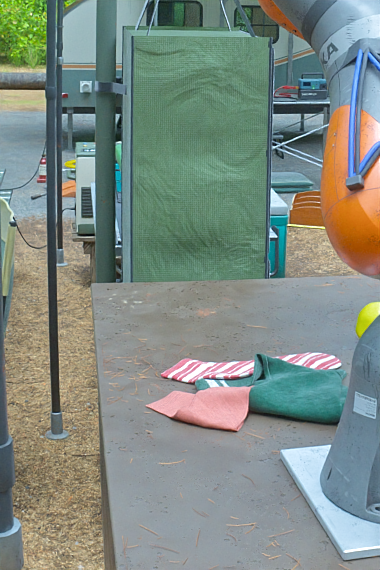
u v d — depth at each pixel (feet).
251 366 5.692
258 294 7.110
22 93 46.029
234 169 7.729
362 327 6.057
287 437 4.833
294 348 6.067
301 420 5.037
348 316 6.693
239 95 7.710
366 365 4.107
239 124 7.726
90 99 31.354
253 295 7.083
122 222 8.959
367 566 3.696
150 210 7.604
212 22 32.079
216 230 7.707
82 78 31.258
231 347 6.046
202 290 7.154
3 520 2.724
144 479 4.331
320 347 6.098
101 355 5.810
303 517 4.063
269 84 7.758
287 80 32.742
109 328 6.278
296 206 23.105
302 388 5.181
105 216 8.164
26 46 50.491
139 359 5.780
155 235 7.622
